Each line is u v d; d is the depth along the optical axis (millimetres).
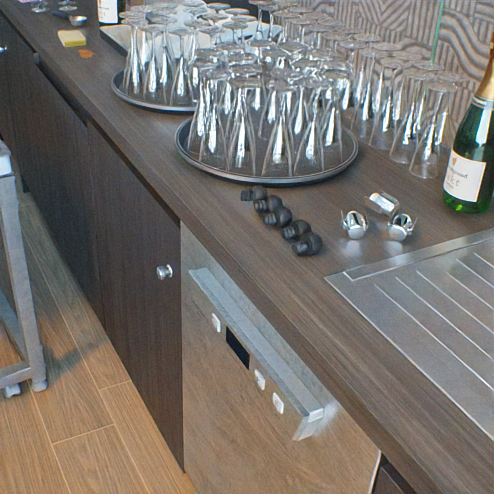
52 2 2378
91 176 1775
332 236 1092
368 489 838
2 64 2770
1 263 2545
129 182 1468
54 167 2204
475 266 1033
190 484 1736
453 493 678
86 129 1702
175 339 1432
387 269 1013
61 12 2163
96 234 1876
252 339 1007
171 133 1415
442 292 973
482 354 861
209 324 1117
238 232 1092
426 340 881
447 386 805
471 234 1106
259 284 975
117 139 1434
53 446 1821
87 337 2209
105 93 1604
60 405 1950
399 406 781
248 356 996
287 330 917
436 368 831
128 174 1461
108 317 1987
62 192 2176
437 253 1054
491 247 1081
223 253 1056
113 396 1991
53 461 1778
